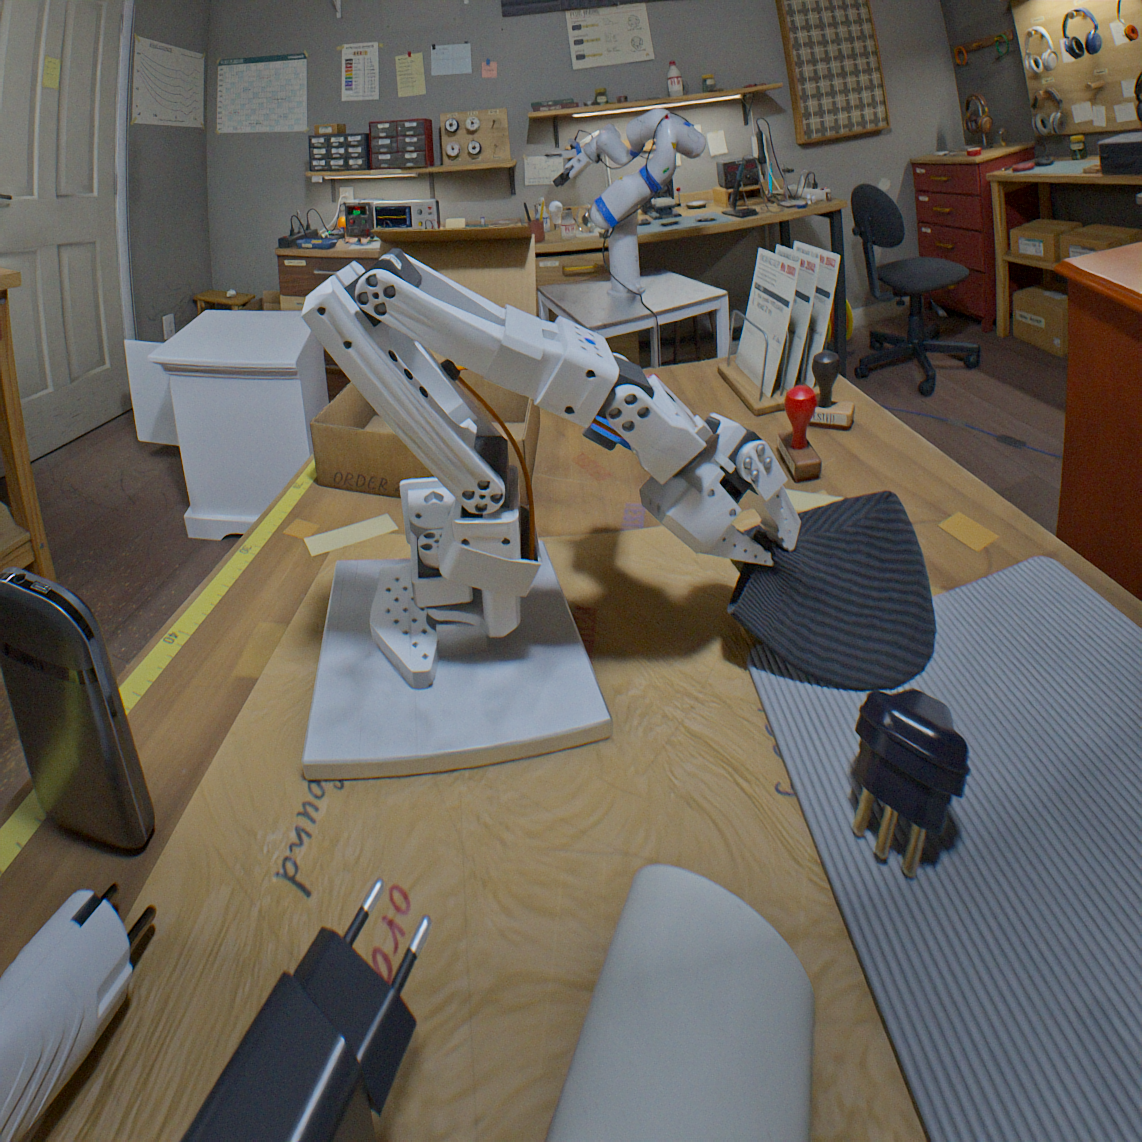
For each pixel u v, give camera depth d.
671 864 0.069
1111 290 0.460
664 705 0.138
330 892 0.065
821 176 2.235
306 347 1.361
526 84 2.559
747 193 2.158
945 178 1.832
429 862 0.077
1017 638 0.101
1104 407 0.437
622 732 0.127
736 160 2.073
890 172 2.170
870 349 1.754
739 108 2.378
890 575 0.151
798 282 0.477
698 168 2.346
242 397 1.179
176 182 2.412
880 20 2.346
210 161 2.704
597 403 0.202
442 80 2.622
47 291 1.483
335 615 0.205
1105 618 0.087
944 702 0.091
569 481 0.366
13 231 1.397
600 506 0.324
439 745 0.122
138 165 2.149
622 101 2.263
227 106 2.760
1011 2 1.732
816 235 2.174
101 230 1.840
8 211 1.394
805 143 2.285
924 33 2.286
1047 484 0.655
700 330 2.165
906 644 0.121
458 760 0.117
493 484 0.197
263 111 2.722
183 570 0.873
